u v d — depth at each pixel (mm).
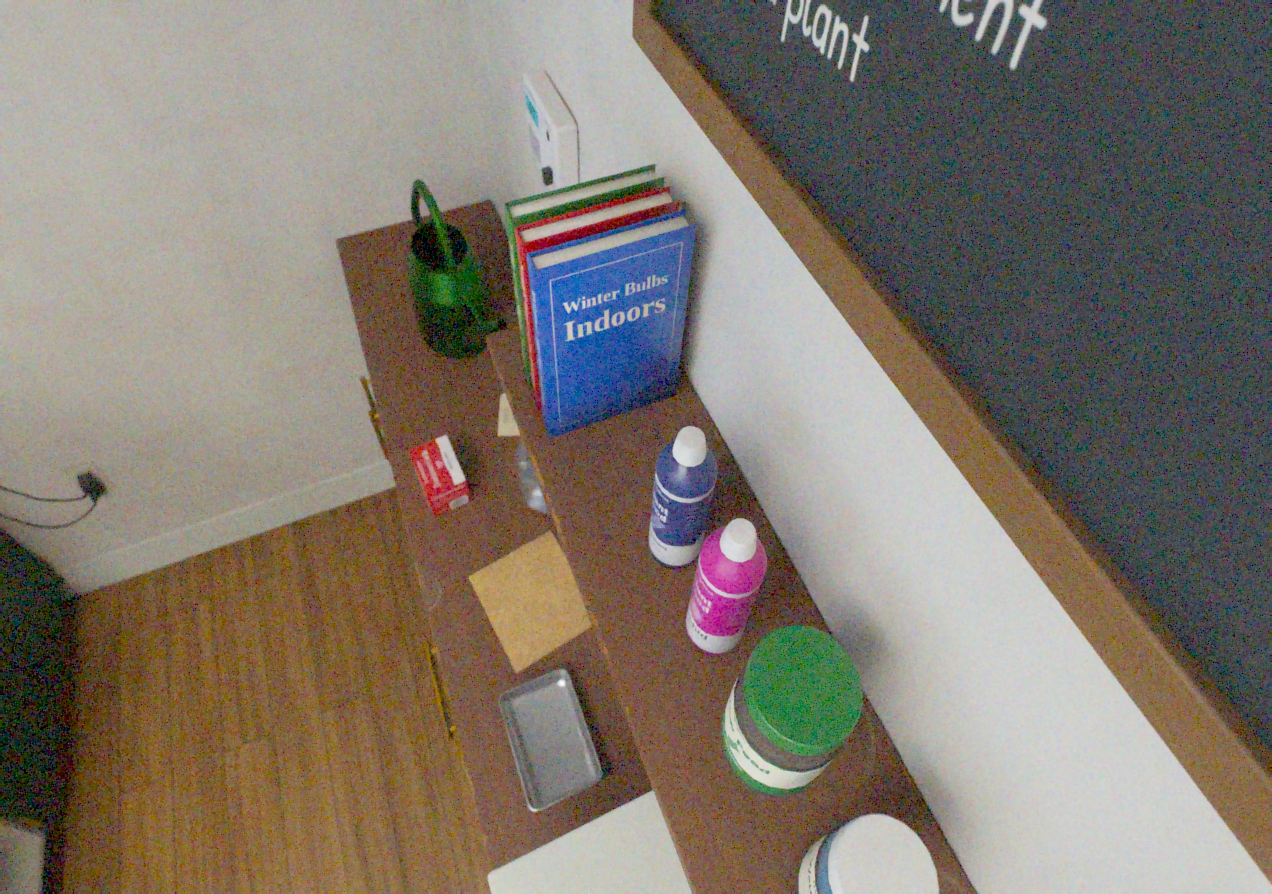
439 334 1384
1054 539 343
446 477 1206
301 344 1803
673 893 695
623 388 741
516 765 1019
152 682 1991
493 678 1086
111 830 1790
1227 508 272
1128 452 304
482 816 983
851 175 425
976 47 320
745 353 653
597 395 732
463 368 1420
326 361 1872
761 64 481
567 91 935
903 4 352
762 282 587
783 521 676
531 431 759
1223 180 243
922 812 562
